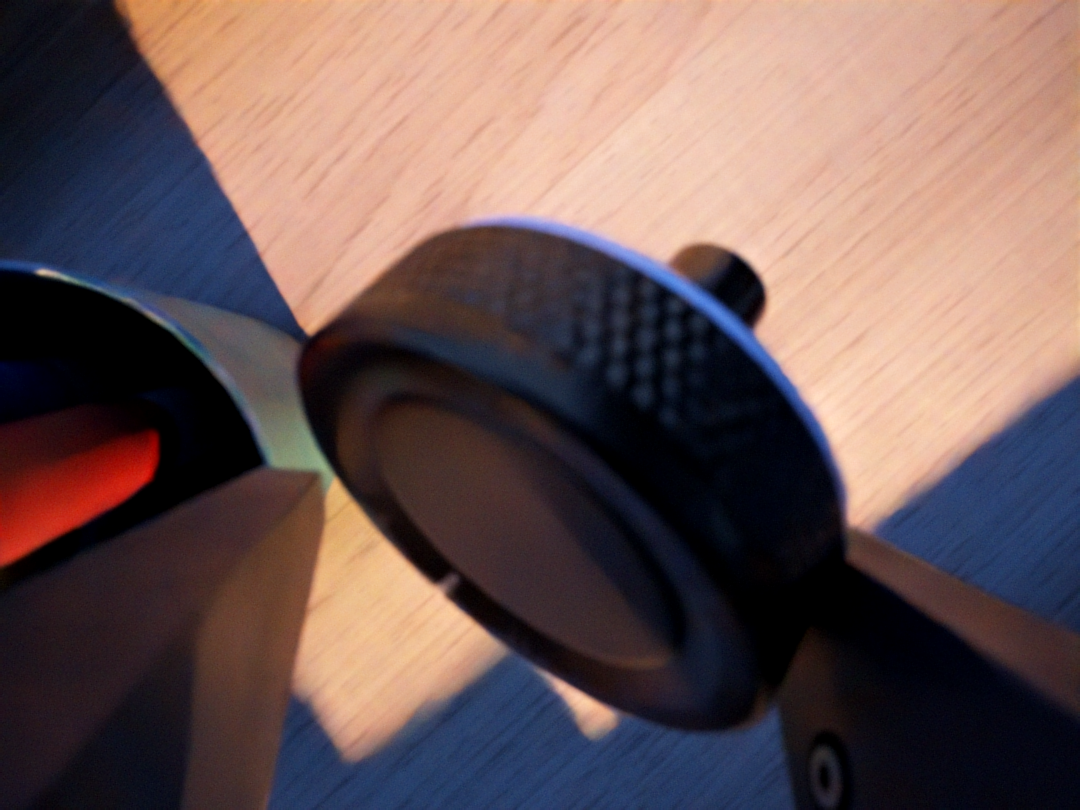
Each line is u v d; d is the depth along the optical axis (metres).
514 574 0.088
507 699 0.233
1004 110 0.221
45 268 0.121
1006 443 0.232
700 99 0.216
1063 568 0.237
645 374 0.061
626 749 0.237
